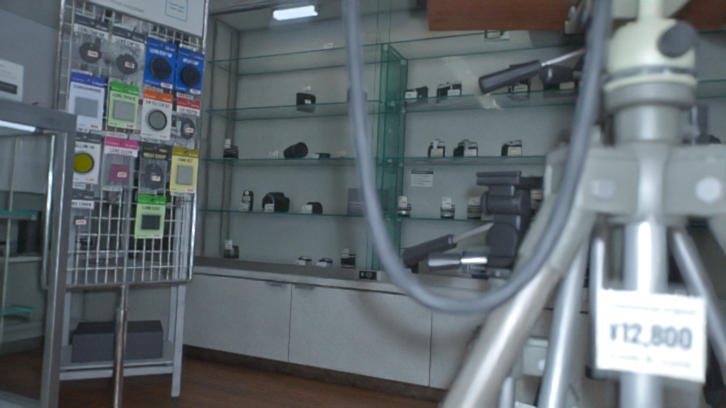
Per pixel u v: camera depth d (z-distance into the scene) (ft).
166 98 4.984
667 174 1.145
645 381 1.200
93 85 4.472
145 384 7.149
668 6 1.338
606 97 1.271
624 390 1.234
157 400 6.551
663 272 1.217
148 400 6.537
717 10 2.585
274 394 6.979
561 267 1.160
